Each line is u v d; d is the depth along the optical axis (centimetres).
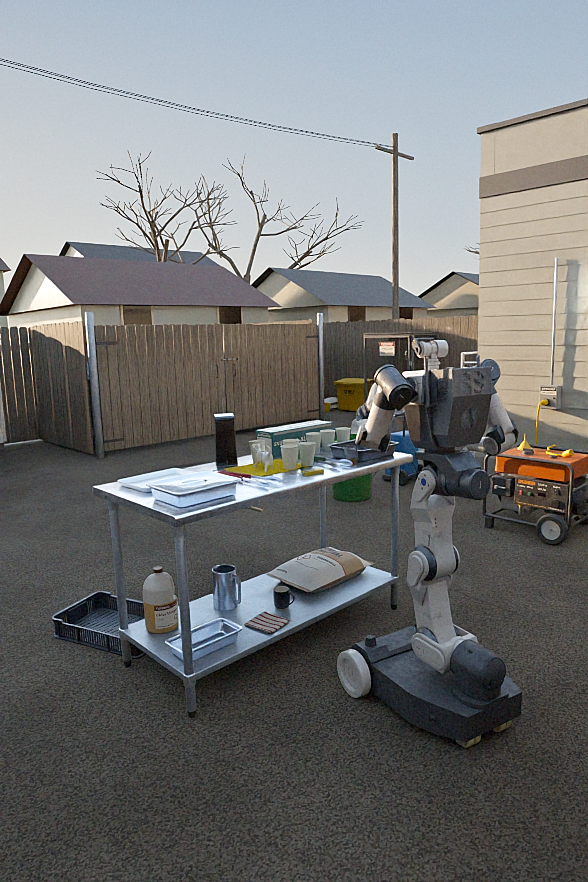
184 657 238.4
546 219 537.3
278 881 166.8
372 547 437.1
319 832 184.0
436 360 228.8
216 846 179.5
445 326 1085.0
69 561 423.7
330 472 284.5
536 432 544.3
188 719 243.0
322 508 366.8
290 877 168.0
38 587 379.1
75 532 488.5
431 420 220.1
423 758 216.1
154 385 838.5
